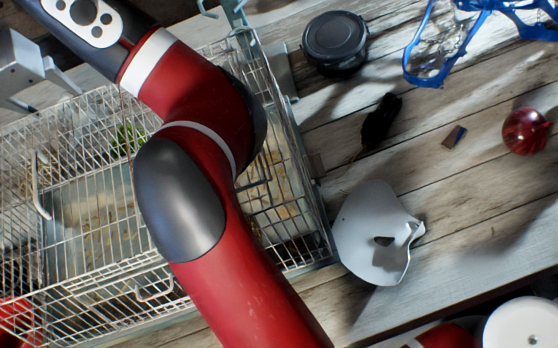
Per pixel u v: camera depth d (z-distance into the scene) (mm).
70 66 2259
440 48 1280
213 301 730
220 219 703
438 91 1248
